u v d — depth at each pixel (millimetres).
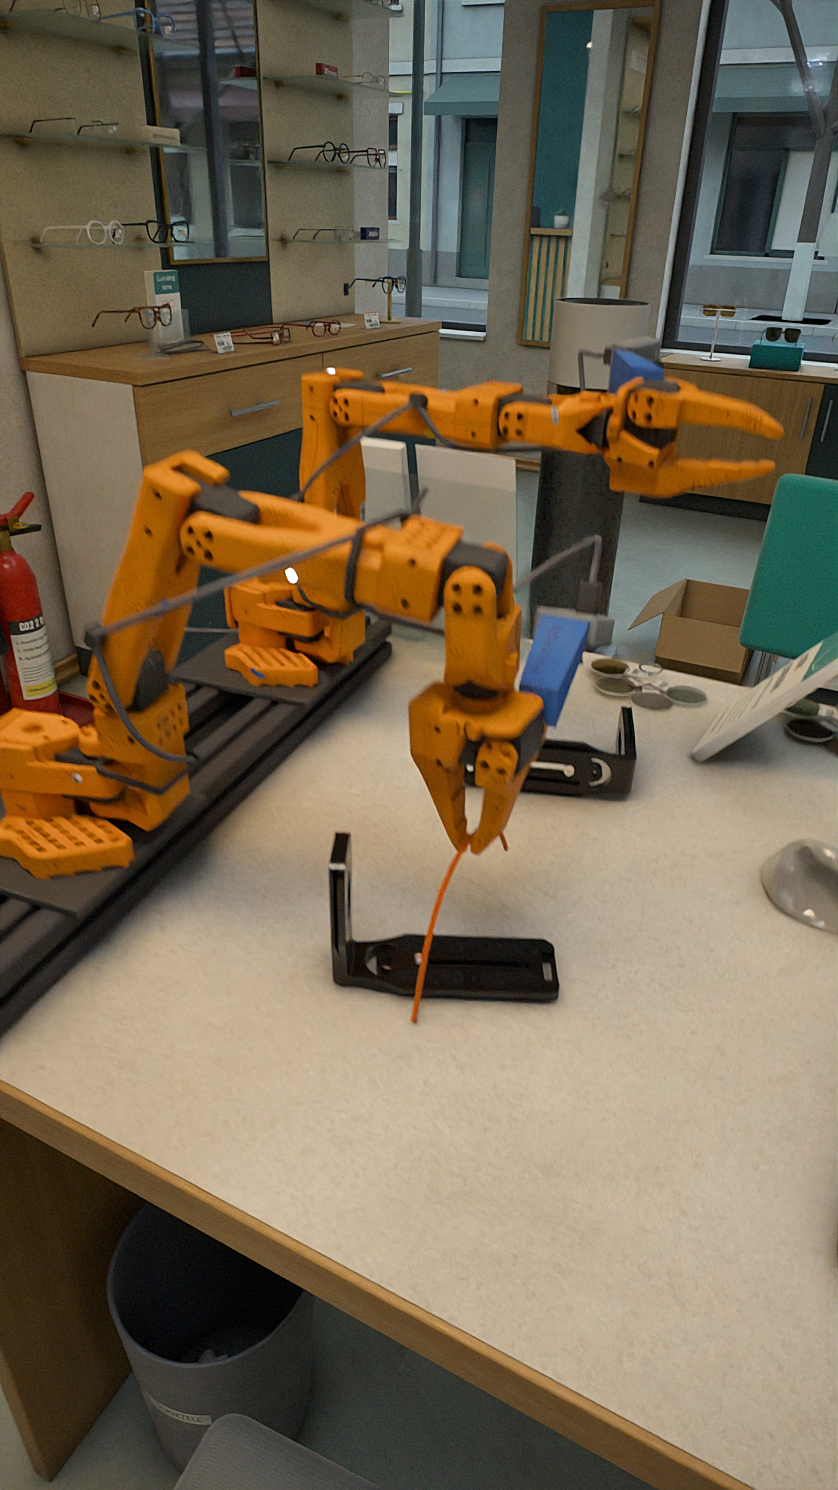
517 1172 450
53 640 2480
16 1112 488
